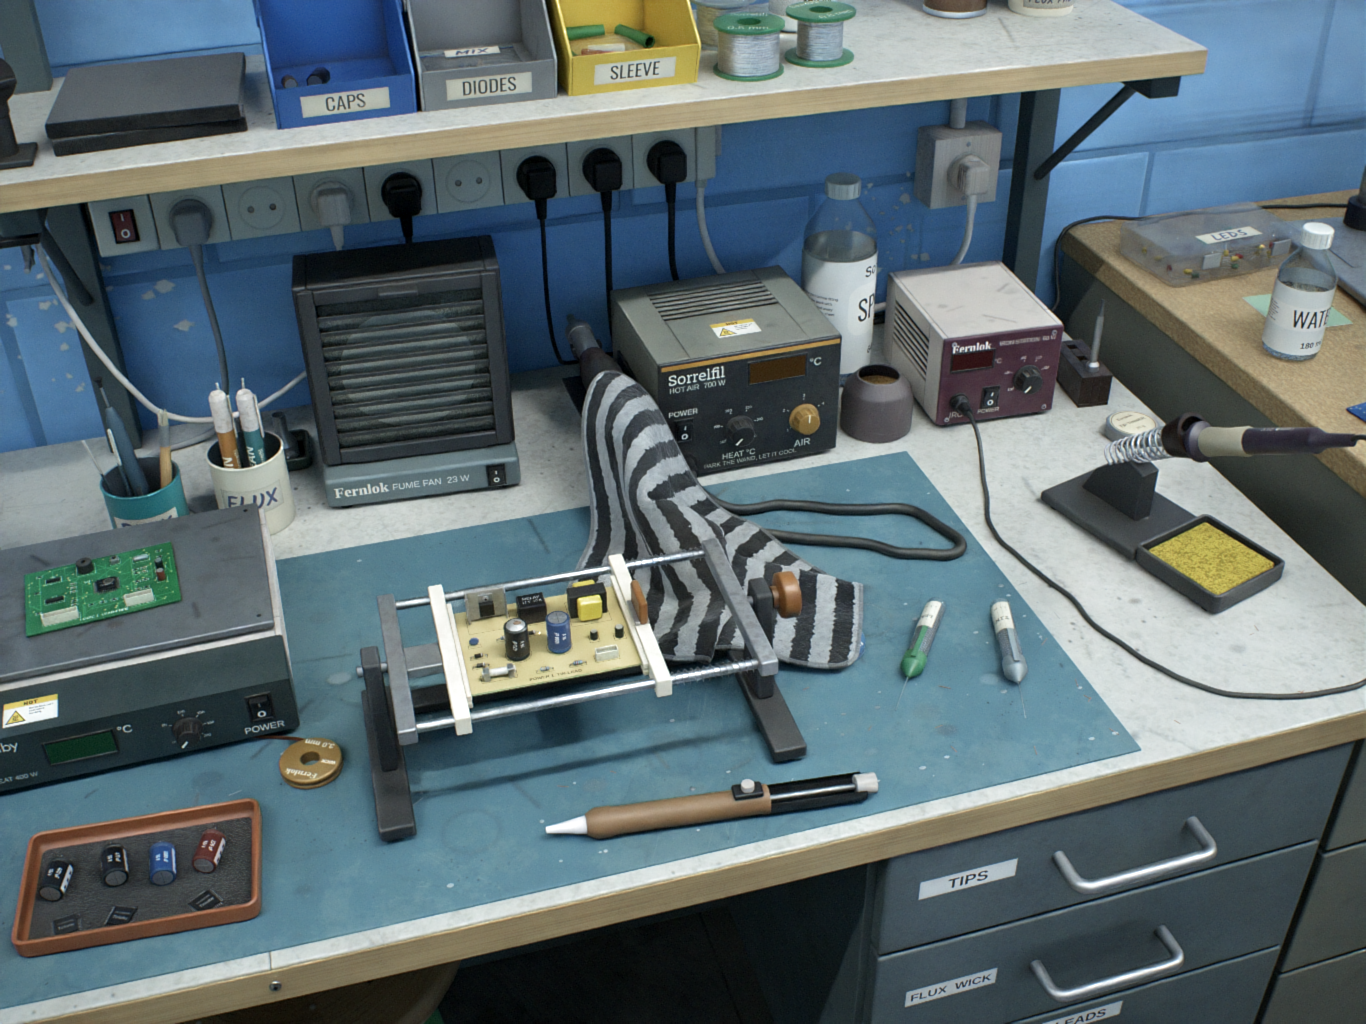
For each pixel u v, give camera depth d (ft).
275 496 3.973
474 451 4.167
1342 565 3.934
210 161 3.323
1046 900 3.410
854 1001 3.533
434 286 3.861
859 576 3.810
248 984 2.793
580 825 3.027
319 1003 3.569
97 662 3.272
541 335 4.790
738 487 4.175
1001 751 3.252
